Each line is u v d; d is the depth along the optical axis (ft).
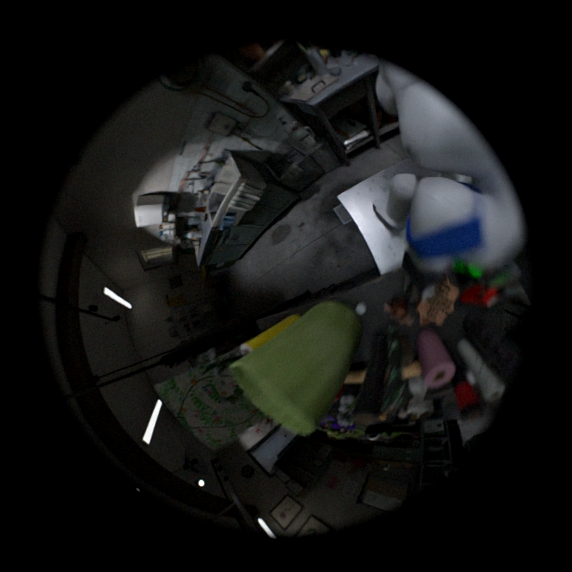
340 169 2.863
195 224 4.831
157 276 6.322
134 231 2.312
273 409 0.866
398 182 0.382
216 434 1.100
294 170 2.808
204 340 2.016
